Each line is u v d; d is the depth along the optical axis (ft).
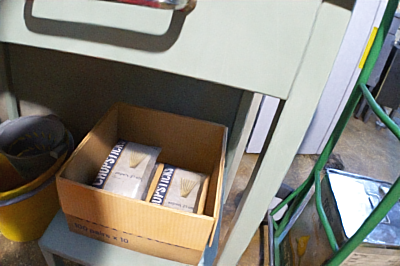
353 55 3.460
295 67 0.671
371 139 5.481
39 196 2.116
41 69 2.664
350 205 1.904
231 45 0.669
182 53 0.700
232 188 3.515
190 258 1.708
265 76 0.698
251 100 2.282
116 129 2.406
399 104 5.712
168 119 2.305
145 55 0.718
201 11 0.635
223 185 2.490
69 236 1.736
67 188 1.481
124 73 2.554
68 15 0.682
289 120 0.811
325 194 2.123
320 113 3.962
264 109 3.731
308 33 0.620
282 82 0.699
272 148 0.874
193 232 1.509
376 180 2.229
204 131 2.319
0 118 3.161
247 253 2.713
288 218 2.715
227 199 3.336
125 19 0.671
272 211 2.740
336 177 2.176
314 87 0.743
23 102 2.946
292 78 0.688
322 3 0.622
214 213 1.489
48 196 2.236
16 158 2.025
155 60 0.721
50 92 2.805
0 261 2.004
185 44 0.686
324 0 0.615
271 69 0.685
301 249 2.251
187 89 2.547
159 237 1.574
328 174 2.163
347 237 1.620
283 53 0.658
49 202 2.281
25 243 2.251
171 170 2.277
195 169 2.557
